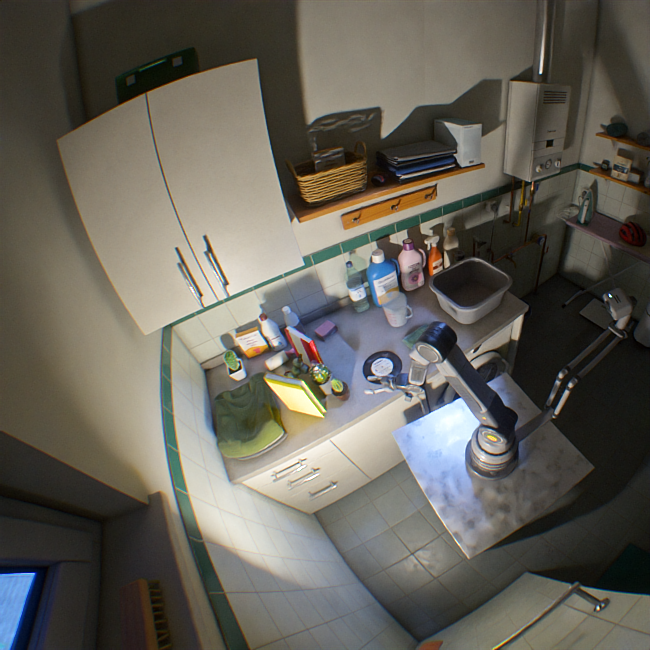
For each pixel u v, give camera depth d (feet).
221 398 2.846
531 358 7.389
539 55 4.800
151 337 2.042
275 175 2.366
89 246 1.177
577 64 6.289
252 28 2.202
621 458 4.978
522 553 3.466
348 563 2.988
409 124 4.249
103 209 1.177
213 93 1.656
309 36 2.711
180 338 2.831
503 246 7.361
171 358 2.319
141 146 1.334
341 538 3.413
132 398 1.191
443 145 4.228
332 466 3.362
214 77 1.598
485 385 2.427
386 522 3.873
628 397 6.268
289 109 2.991
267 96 2.731
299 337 3.327
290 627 0.684
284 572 1.432
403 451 3.211
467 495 2.775
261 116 2.048
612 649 0.385
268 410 2.753
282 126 3.025
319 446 3.006
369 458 3.930
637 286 8.126
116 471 0.536
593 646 0.477
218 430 2.329
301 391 2.718
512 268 8.137
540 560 3.315
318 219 3.903
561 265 10.192
